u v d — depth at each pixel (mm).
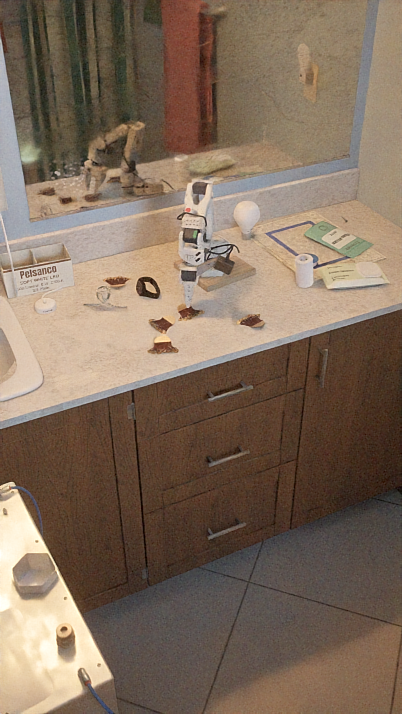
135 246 1999
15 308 1774
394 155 2043
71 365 1589
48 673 1050
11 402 1490
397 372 1981
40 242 1866
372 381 1954
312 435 1958
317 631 2019
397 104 1975
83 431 1594
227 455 1857
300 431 1930
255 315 1738
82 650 1079
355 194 2245
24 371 1554
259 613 2065
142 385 1559
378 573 2171
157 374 1562
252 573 2174
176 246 2022
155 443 1705
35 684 1037
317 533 2293
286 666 1937
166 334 1681
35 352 1628
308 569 2184
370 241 2039
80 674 1035
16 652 1076
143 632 2020
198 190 1714
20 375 1543
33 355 1600
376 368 1930
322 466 2071
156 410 1647
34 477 1606
